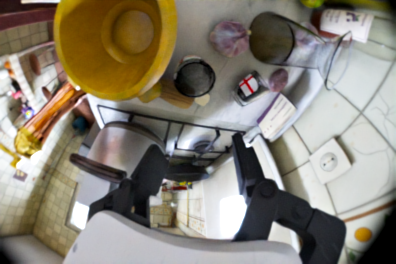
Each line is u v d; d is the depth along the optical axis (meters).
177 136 0.339
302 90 0.159
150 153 0.081
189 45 0.147
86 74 0.090
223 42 0.111
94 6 0.057
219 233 0.238
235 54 0.121
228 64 0.165
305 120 0.154
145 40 0.123
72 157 0.079
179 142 0.365
